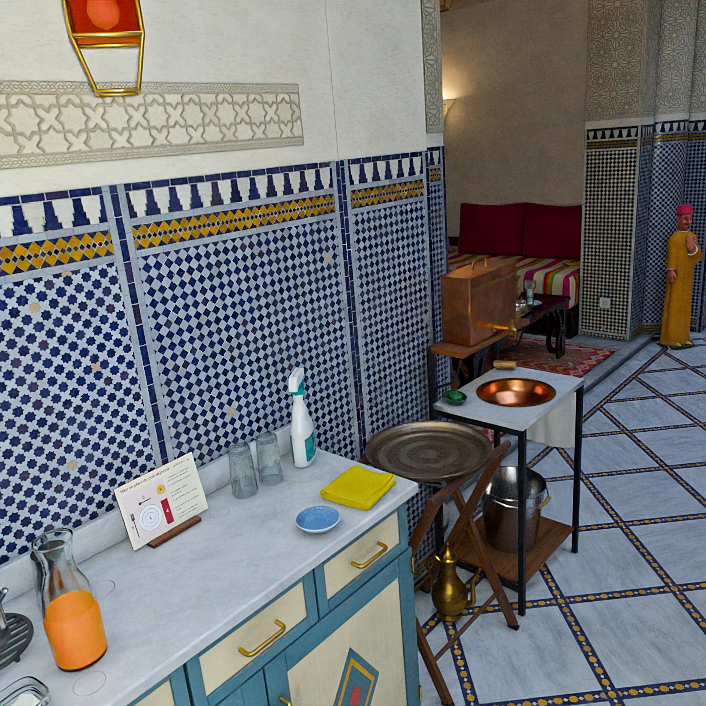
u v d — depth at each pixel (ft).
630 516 9.886
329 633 5.062
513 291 8.280
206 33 5.021
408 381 7.752
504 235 20.505
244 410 5.881
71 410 4.652
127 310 4.863
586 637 7.631
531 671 7.217
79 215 4.483
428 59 9.012
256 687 4.527
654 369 15.579
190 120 5.019
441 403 7.979
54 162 4.304
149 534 4.953
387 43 6.588
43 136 4.228
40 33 4.129
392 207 7.030
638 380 15.006
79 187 4.463
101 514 4.957
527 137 19.782
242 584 4.430
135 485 4.892
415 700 6.245
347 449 7.079
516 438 12.322
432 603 8.396
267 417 6.108
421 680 7.219
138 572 4.652
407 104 6.973
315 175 6.101
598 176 16.473
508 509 8.254
